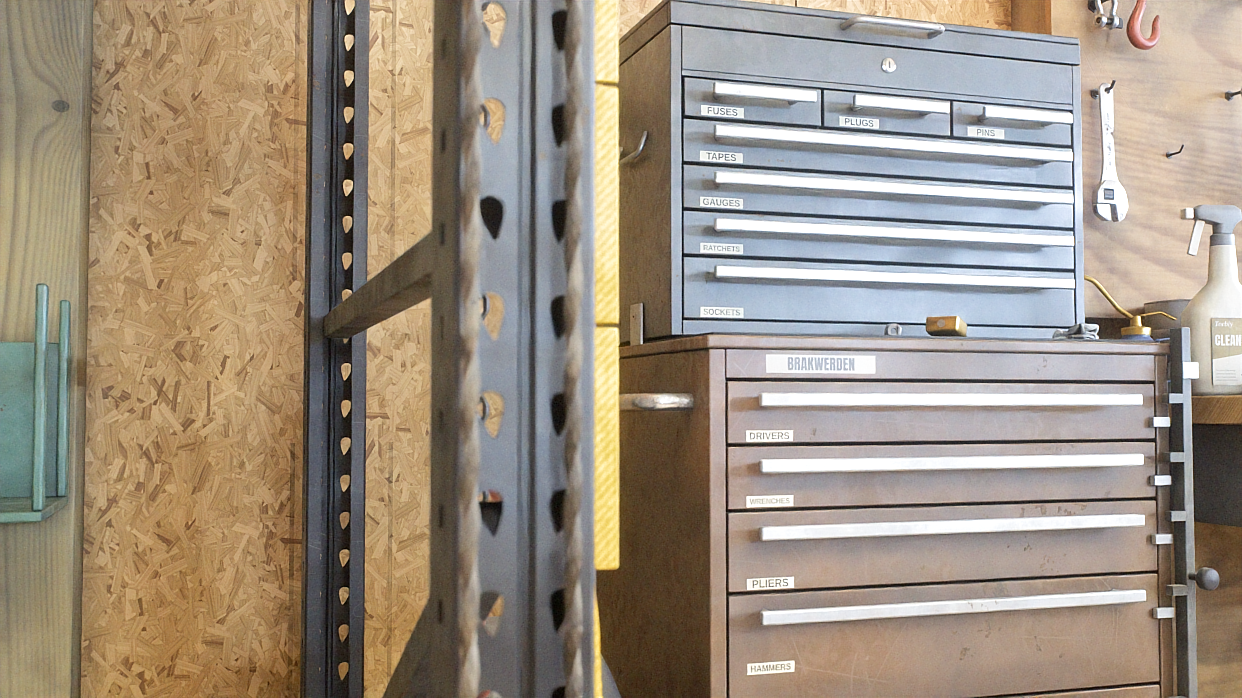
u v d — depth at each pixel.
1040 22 2.244
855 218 1.766
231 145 1.874
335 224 1.690
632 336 1.758
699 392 1.503
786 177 1.646
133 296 1.821
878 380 1.633
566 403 0.625
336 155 1.695
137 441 1.815
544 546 0.638
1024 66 1.821
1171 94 2.244
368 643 1.907
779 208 1.685
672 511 1.586
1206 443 1.837
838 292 1.708
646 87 1.734
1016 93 1.814
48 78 1.680
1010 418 1.605
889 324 1.665
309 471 1.595
